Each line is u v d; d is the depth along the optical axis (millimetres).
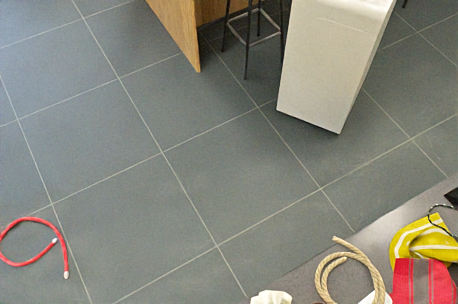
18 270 2016
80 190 2230
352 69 1934
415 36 2804
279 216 2153
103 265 2027
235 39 2793
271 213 2161
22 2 2980
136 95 2554
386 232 1158
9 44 2772
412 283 1084
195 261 2035
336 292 1076
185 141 2385
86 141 2386
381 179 2260
